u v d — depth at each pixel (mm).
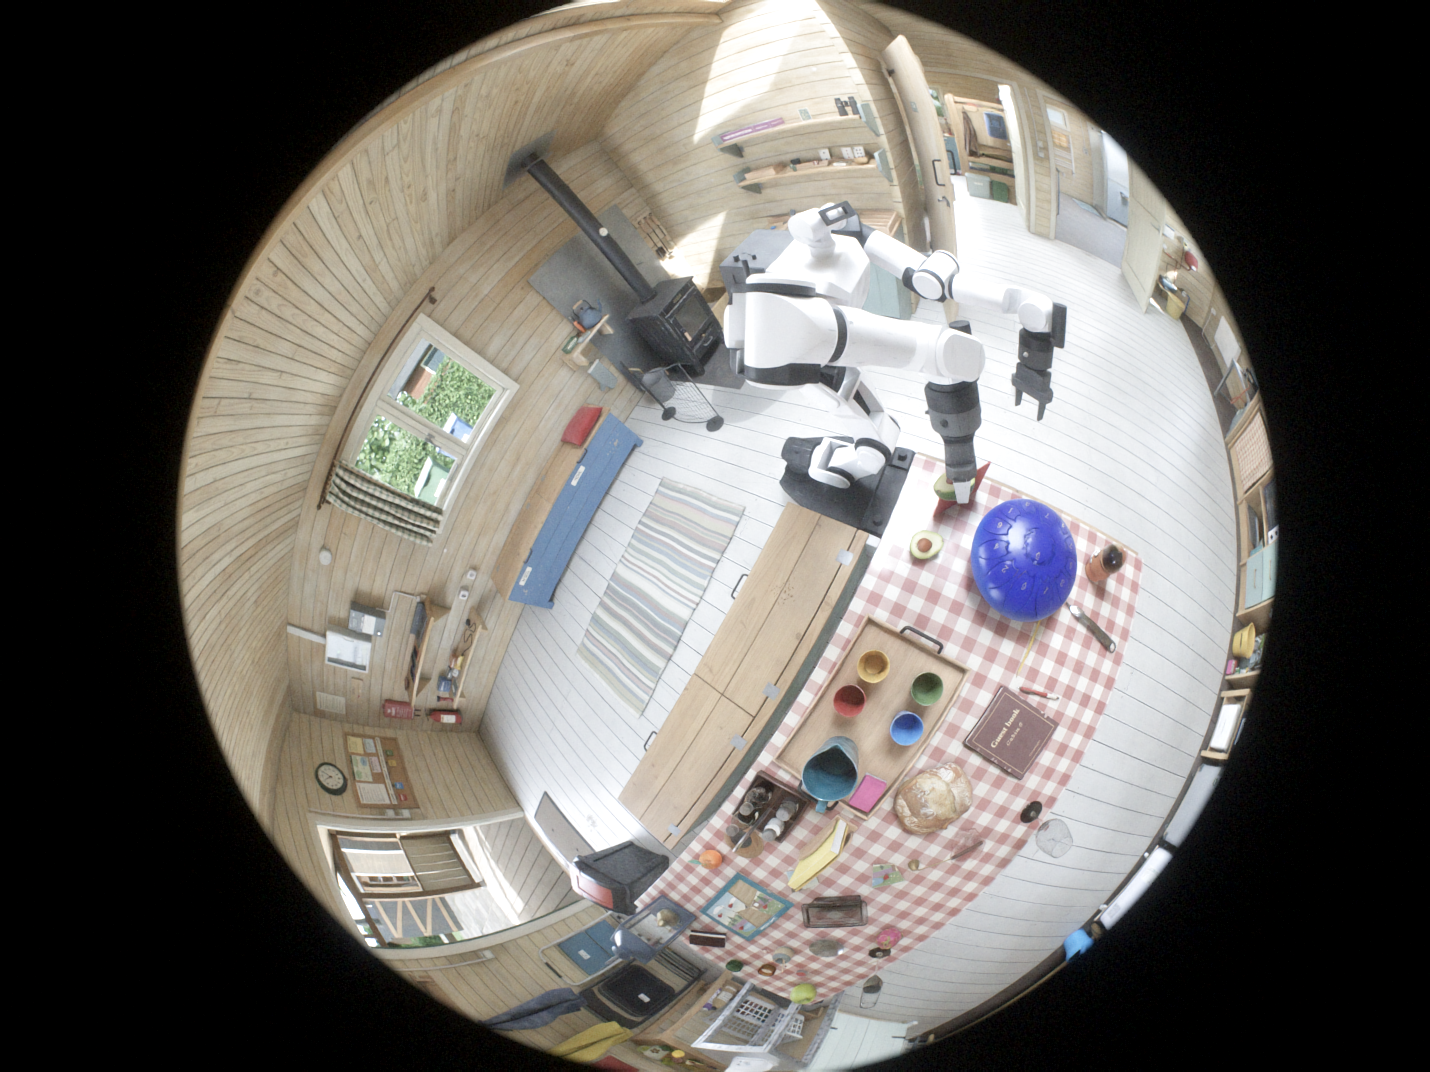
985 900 560
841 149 900
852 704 720
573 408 2330
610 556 2293
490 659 2425
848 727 709
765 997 555
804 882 469
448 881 1399
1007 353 1469
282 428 450
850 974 314
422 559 1726
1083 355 1170
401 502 1408
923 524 800
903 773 586
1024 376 499
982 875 363
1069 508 1106
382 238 446
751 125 859
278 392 333
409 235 608
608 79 470
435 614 1792
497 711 2378
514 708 2281
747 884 618
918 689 665
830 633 1412
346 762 892
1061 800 646
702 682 1232
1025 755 461
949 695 628
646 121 989
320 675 1009
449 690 2028
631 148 1257
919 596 749
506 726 2267
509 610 2476
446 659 2045
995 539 588
